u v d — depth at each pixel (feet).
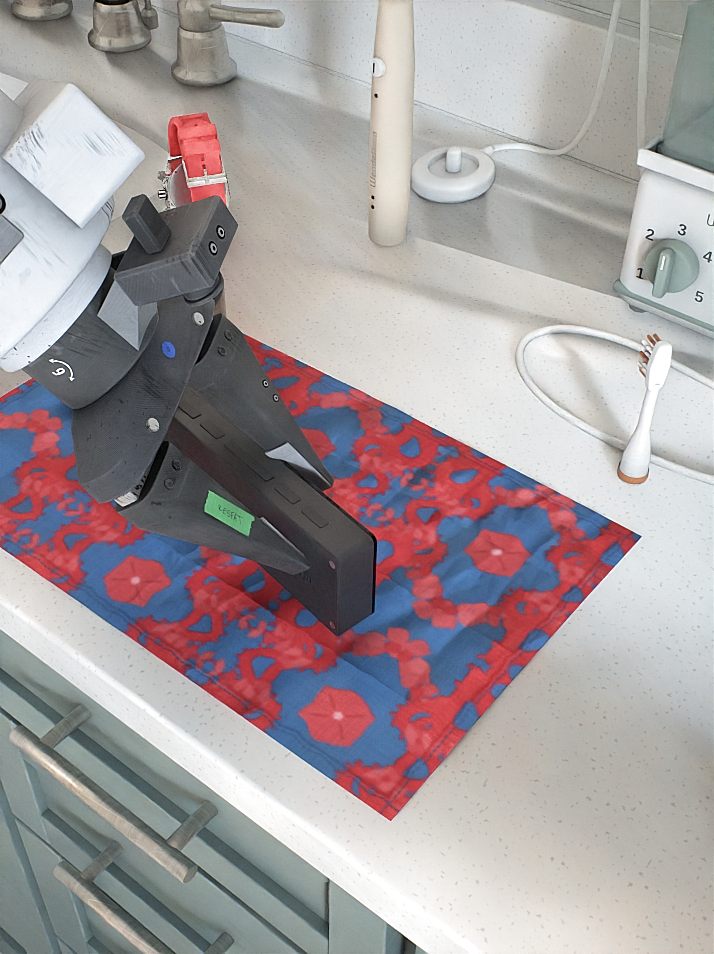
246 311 2.374
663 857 1.514
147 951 2.299
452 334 2.327
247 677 1.709
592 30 2.628
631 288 2.335
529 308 2.395
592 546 1.909
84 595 1.818
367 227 2.612
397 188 2.455
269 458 1.788
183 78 3.107
